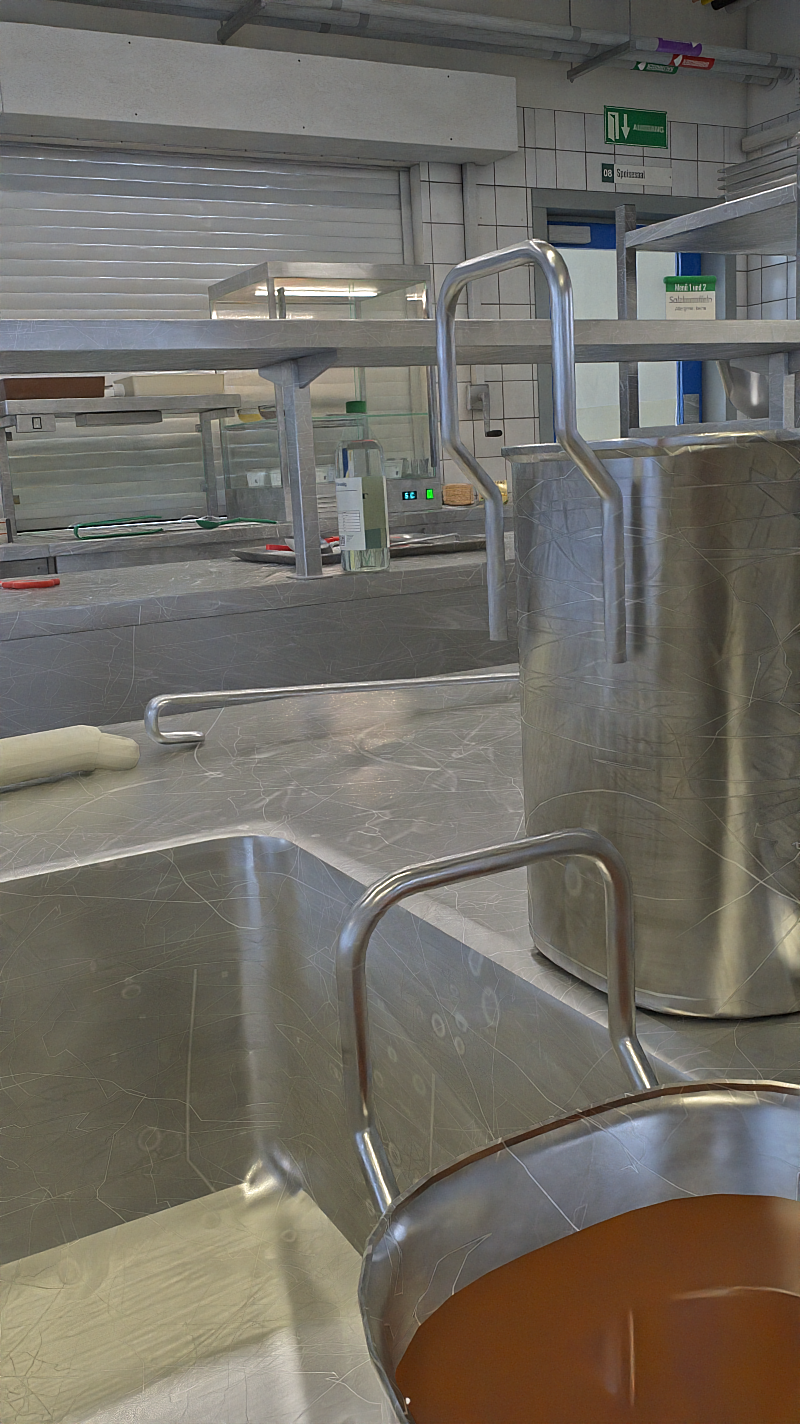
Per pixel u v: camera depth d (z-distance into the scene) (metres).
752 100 5.502
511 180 5.024
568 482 0.299
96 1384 0.404
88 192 4.338
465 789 0.527
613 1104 0.211
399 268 4.168
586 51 4.807
